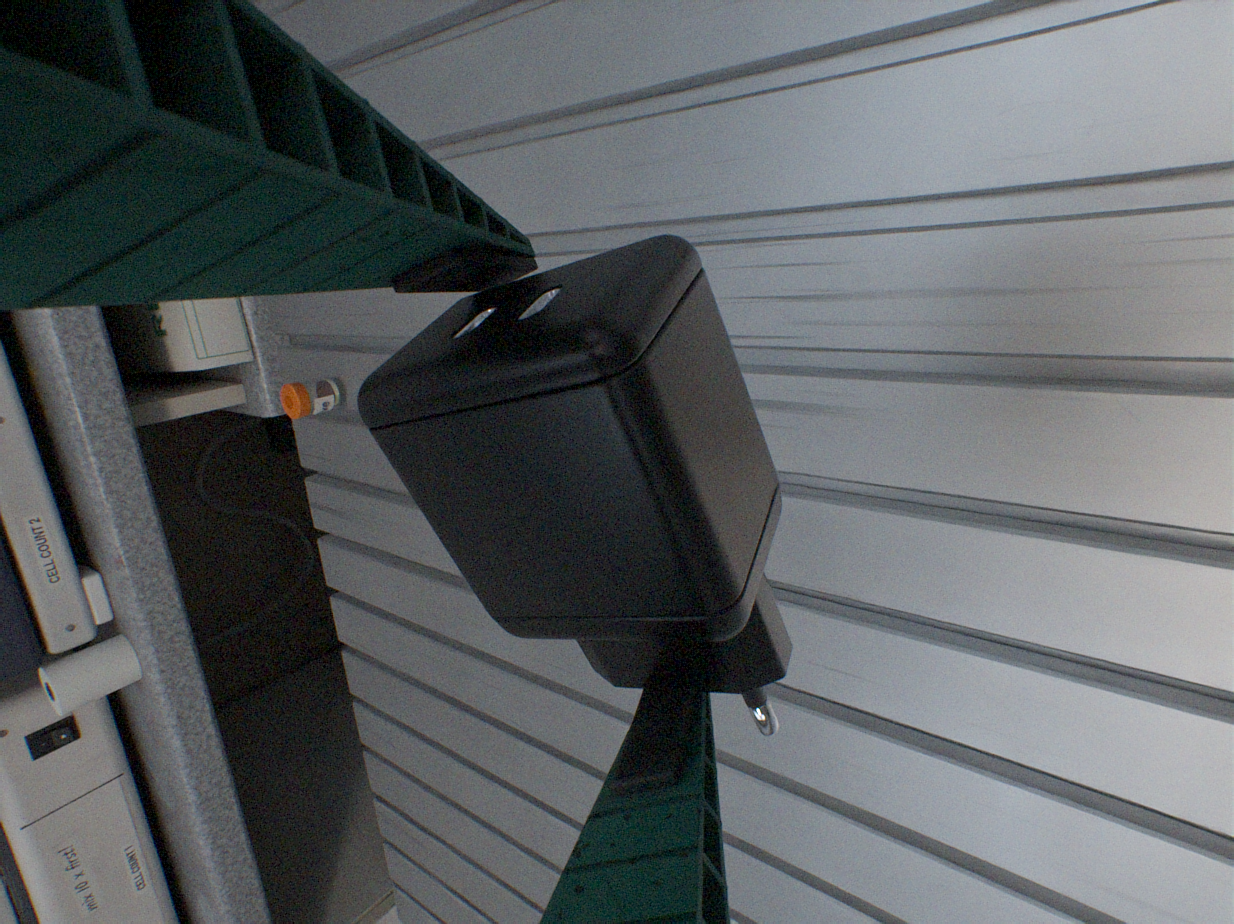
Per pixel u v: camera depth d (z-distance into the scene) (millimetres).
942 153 223
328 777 1094
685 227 299
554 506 93
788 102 248
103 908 681
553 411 83
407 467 100
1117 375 222
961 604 260
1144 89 191
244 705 1291
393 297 414
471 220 96
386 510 484
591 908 83
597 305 81
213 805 655
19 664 557
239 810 676
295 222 59
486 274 105
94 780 659
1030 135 209
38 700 619
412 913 651
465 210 96
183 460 1195
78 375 532
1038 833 266
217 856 665
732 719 344
